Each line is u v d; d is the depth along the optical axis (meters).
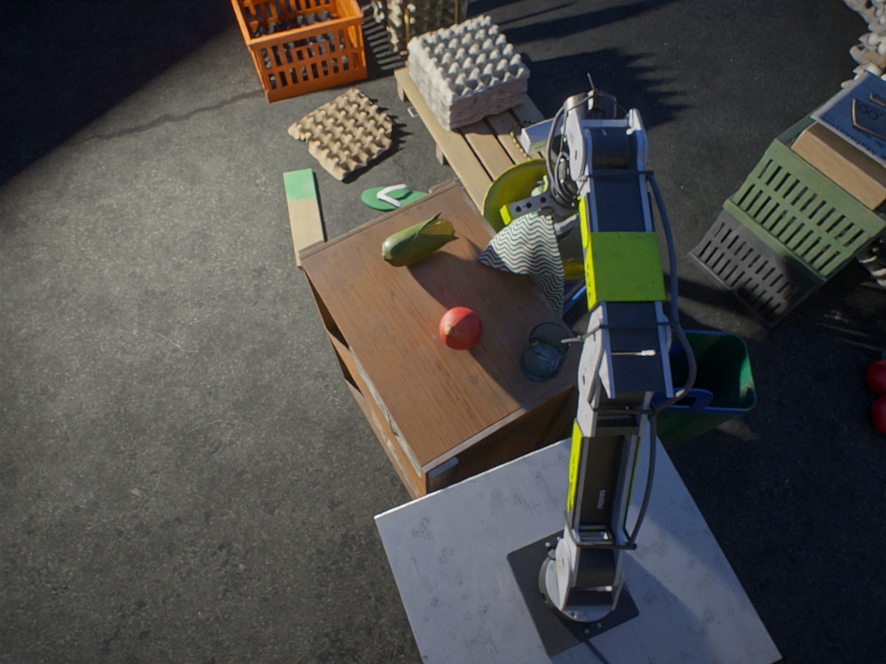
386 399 0.972
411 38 2.083
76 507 1.487
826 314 1.754
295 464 1.542
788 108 2.108
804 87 2.154
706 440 1.585
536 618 0.826
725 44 2.245
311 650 1.360
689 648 0.826
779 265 1.564
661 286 0.590
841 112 1.329
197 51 2.187
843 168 1.284
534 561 0.858
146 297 1.745
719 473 1.548
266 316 1.724
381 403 1.190
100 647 1.356
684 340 0.570
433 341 1.018
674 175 1.970
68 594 1.402
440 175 1.956
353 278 1.069
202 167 1.955
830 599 1.422
